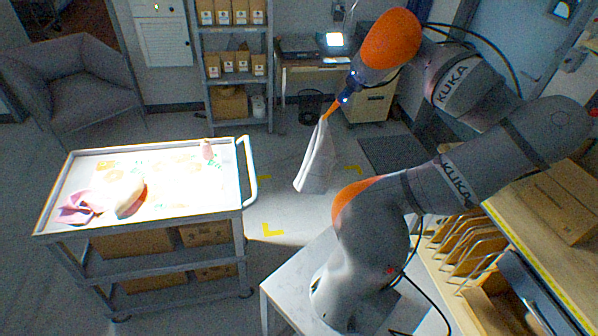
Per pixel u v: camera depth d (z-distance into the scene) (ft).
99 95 8.165
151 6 7.637
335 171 8.781
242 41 9.321
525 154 1.927
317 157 3.567
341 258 2.785
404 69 10.435
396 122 10.733
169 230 4.638
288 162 8.940
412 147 9.727
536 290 3.711
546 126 1.861
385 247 2.229
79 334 5.423
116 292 5.449
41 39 13.325
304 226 7.354
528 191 4.178
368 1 9.306
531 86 6.518
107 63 8.216
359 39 9.067
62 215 3.868
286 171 8.667
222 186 4.377
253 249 6.831
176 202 4.124
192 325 5.634
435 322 5.920
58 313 5.651
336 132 10.117
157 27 8.007
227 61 8.495
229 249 4.927
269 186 8.219
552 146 1.868
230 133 9.760
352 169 8.881
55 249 3.795
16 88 7.582
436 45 2.647
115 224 3.721
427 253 6.221
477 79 2.182
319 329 3.081
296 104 11.199
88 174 4.400
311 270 3.534
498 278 5.015
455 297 5.591
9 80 7.697
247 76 8.643
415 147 9.735
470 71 2.203
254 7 7.470
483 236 5.232
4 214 7.117
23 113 9.610
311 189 3.927
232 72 8.730
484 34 7.544
